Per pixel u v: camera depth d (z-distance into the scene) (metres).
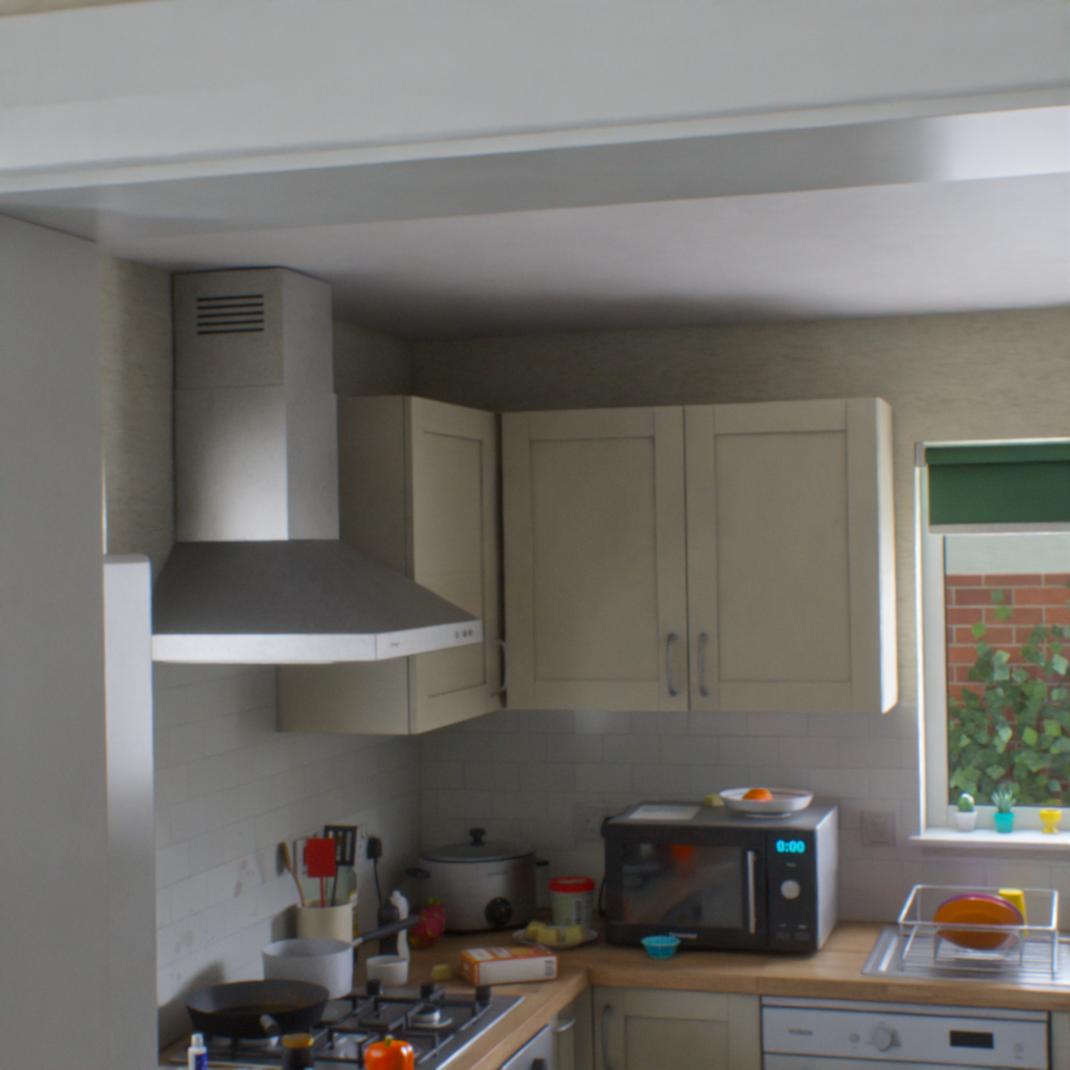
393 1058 3.110
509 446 4.435
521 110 0.683
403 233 3.182
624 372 4.695
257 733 3.901
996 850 4.431
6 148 0.744
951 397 4.461
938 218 3.131
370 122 0.700
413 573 3.903
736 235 3.266
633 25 0.665
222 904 3.730
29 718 0.817
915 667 4.486
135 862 2.171
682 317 4.445
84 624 0.863
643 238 3.280
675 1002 4.064
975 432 4.445
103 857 0.876
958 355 4.456
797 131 0.670
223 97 0.713
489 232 3.188
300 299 3.588
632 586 4.356
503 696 4.487
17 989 0.804
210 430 3.547
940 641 4.611
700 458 4.301
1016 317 4.417
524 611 4.425
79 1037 0.852
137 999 2.171
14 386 0.810
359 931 4.425
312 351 3.640
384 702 3.921
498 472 4.481
